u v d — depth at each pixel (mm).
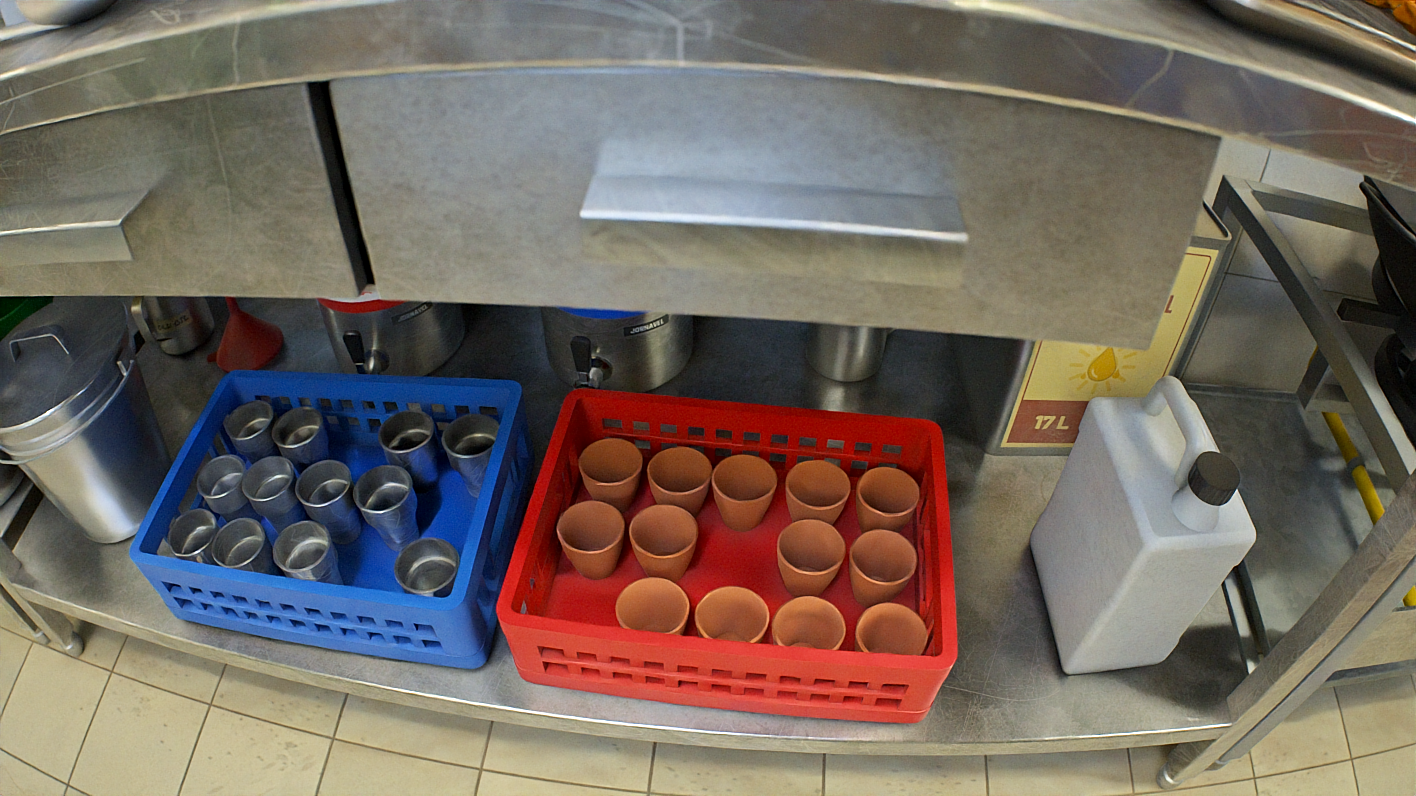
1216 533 627
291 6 302
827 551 849
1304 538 949
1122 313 386
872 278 352
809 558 865
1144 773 877
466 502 938
